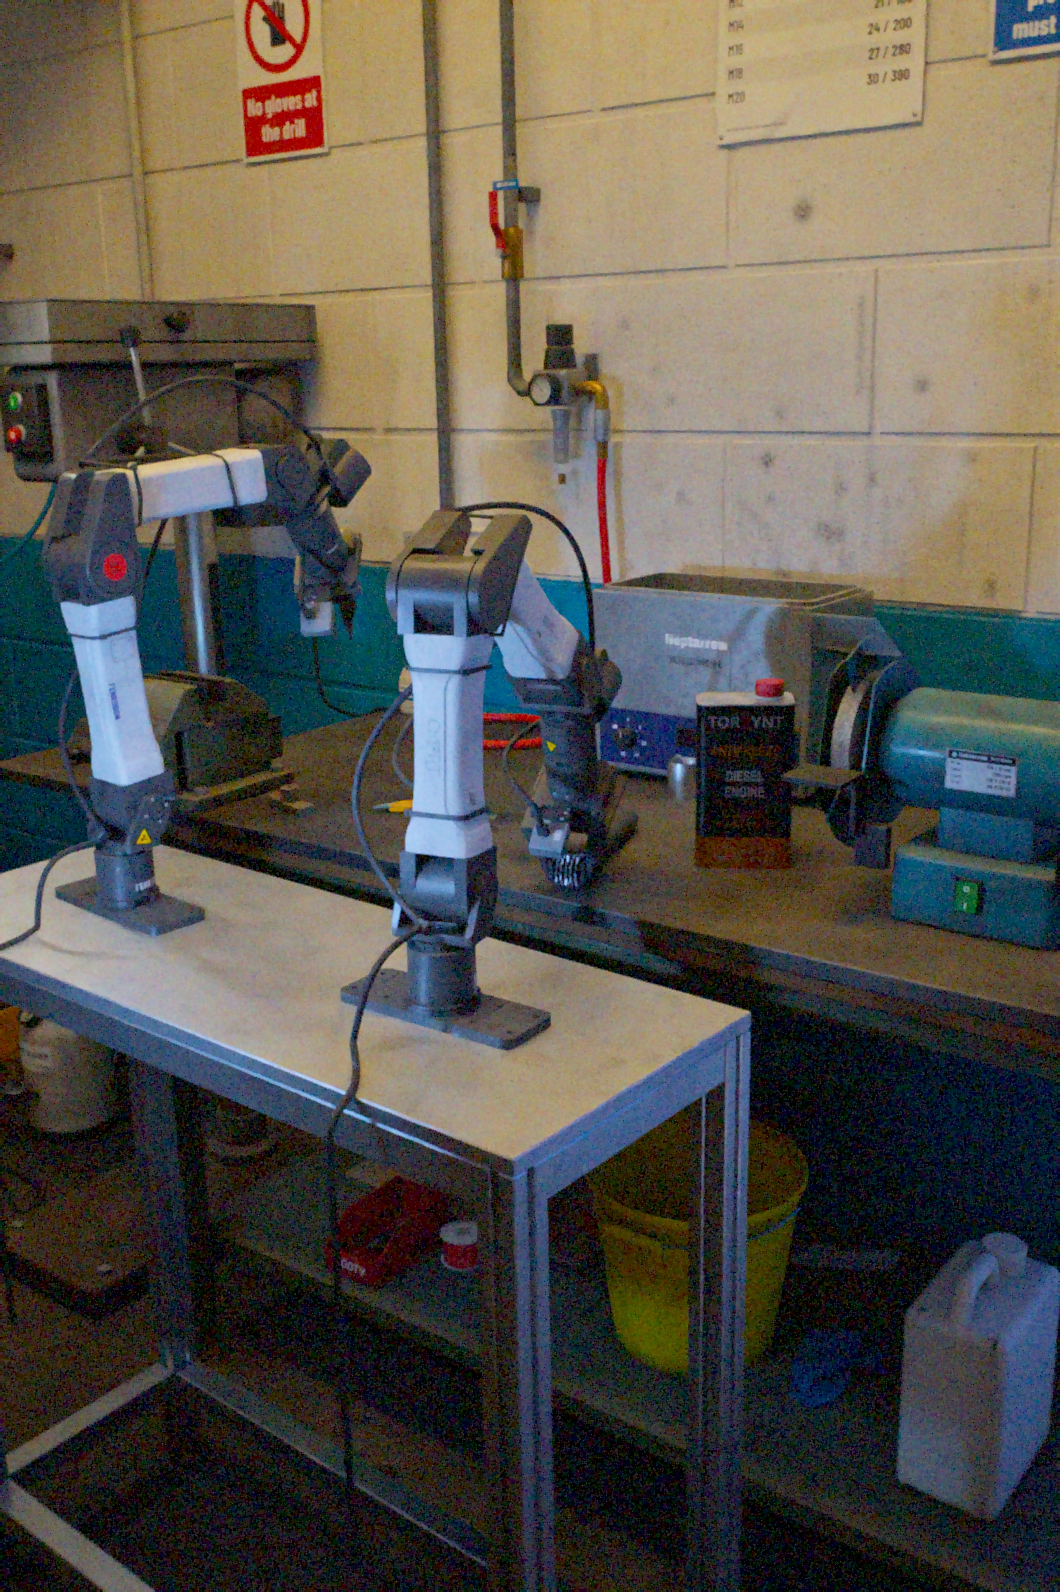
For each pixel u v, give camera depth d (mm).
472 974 1361
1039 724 1457
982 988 1386
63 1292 2463
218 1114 2803
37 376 2236
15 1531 1830
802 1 1975
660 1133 2117
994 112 1868
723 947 1526
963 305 1943
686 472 2240
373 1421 2187
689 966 1596
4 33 2920
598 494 2262
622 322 2249
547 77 2231
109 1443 2154
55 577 1566
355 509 2652
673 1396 1920
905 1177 2289
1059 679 1978
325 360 2616
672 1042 1312
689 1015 1366
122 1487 2068
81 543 1538
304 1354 2339
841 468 2093
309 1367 2309
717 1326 1428
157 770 1633
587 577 1540
